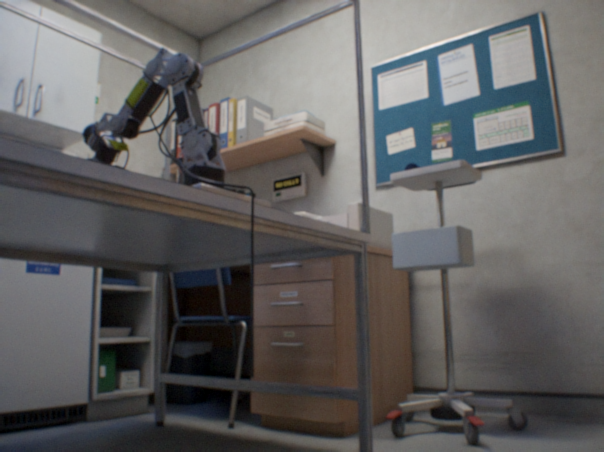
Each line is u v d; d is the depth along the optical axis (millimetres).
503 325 2165
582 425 1851
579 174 2060
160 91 1402
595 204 2006
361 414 1538
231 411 2047
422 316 2399
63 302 2088
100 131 1427
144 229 1347
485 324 2214
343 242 1545
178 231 1386
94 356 2150
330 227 1462
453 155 2405
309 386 1663
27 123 2387
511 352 2128
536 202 2153
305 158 2973
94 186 869
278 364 2009
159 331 2139
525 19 2273
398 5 2726
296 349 1966
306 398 1905
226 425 2096
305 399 1907
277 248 1743
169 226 1311
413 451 1617
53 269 2071
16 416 1885
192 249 1734
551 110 2152
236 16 3472
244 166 3232
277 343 1978
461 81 2429
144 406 2364
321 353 1894
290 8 3227
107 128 1391
